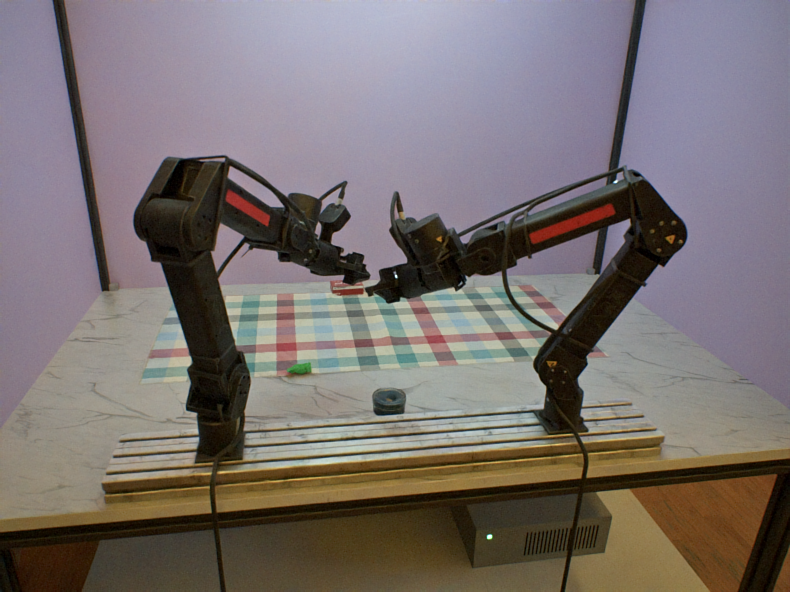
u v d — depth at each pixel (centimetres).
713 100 134.0
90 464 95.5
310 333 141.9
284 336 140.1
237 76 149.5
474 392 119.4
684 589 140.6
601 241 182.1
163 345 134.1
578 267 186.5
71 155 143.6
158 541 149.8
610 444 99.1
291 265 170.7
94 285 156.7
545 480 98.1
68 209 140.2
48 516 85.0
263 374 123.4
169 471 88.3
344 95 155.5
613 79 165.6
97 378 120.2
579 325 91.6
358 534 153.9
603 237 182.2
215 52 146.6
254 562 144.5
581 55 161.7
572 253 184.2
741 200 127.0
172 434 96.8
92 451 98.6
